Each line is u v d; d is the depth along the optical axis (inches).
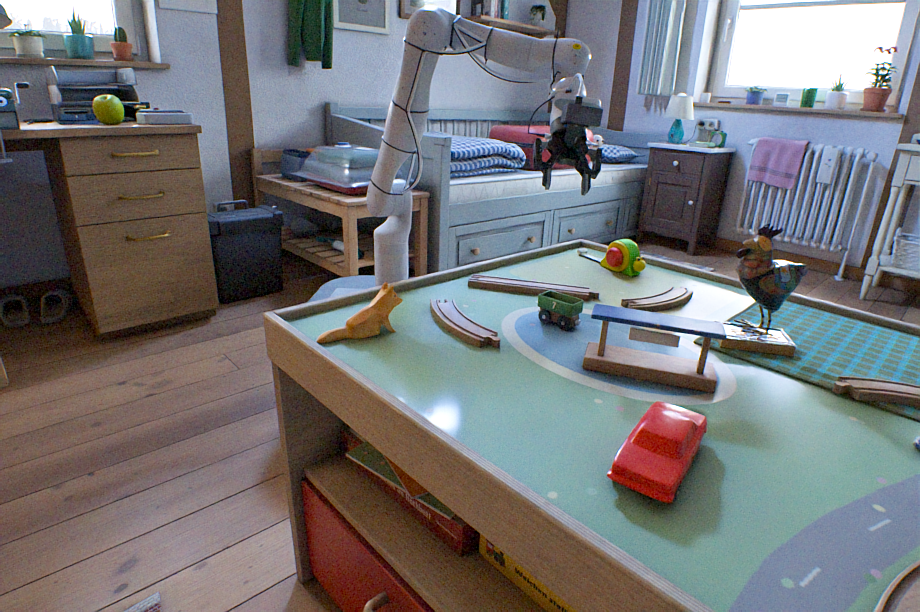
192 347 71.51
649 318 24.84
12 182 78.74
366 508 30.82
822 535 16.06
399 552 27.84
